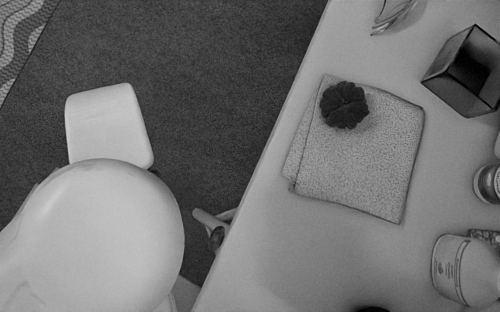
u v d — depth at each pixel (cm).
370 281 66.5
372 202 68.0
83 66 144.0
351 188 68.3
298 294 65.1
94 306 22.4
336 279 66.1
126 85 41.0
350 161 69.3
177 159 140.1
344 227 68.1
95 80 143.4
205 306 63.6
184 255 133.5
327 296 65.4
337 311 65.0
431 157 71.9
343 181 68.5
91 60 144.7
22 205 131.1
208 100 145.3
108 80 143.8
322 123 70.2
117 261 23.0
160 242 23.6
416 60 75.5
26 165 135.1
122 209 23.7
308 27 154.3
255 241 66.4
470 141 73.1
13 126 137.5
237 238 66.3
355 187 68.4
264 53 150.7
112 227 23.4
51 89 141.3
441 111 73.9
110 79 143.9
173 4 151.7
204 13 152.0
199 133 142.6
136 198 24.0
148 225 23.7
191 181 138.9
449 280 62.3
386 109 71.7
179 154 140.5
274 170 69.2
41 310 22.7
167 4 151.5
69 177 24.1
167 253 23.6
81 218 23.4
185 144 141.4
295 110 71.7
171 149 140.6
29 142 136.8
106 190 23.9
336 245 67.3
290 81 149.3
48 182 24.2
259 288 64.8
